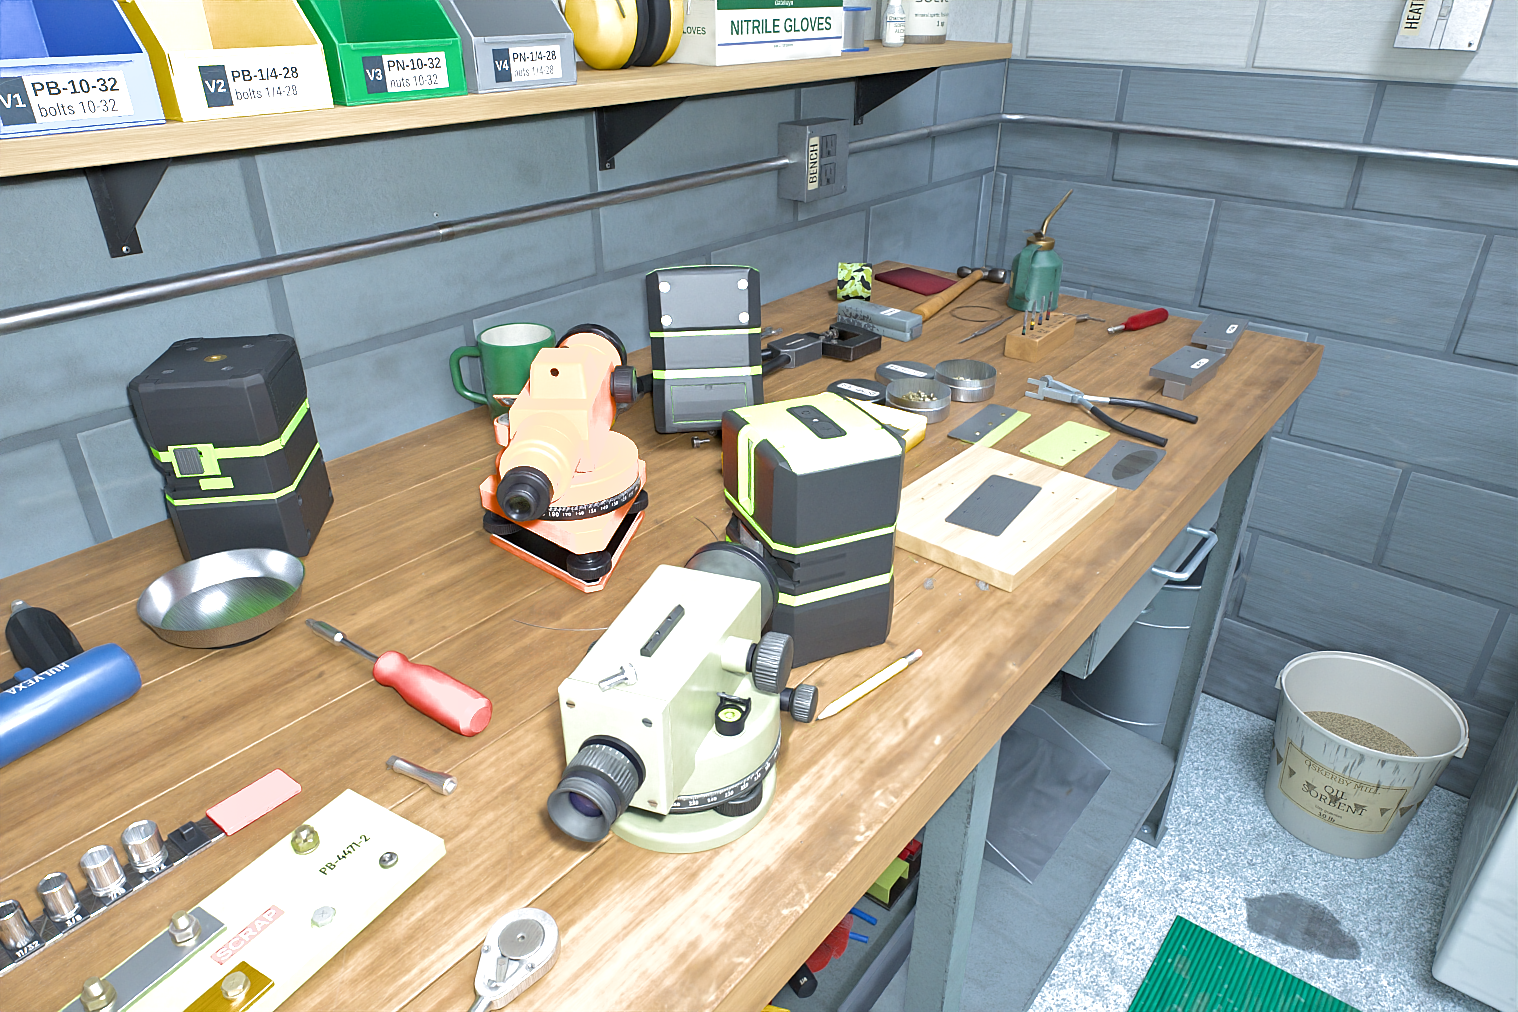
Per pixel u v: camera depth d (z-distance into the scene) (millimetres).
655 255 1286
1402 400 1650
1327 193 1609
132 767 610
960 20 1688
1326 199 1613
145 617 702
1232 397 1161
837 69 1141
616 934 507
